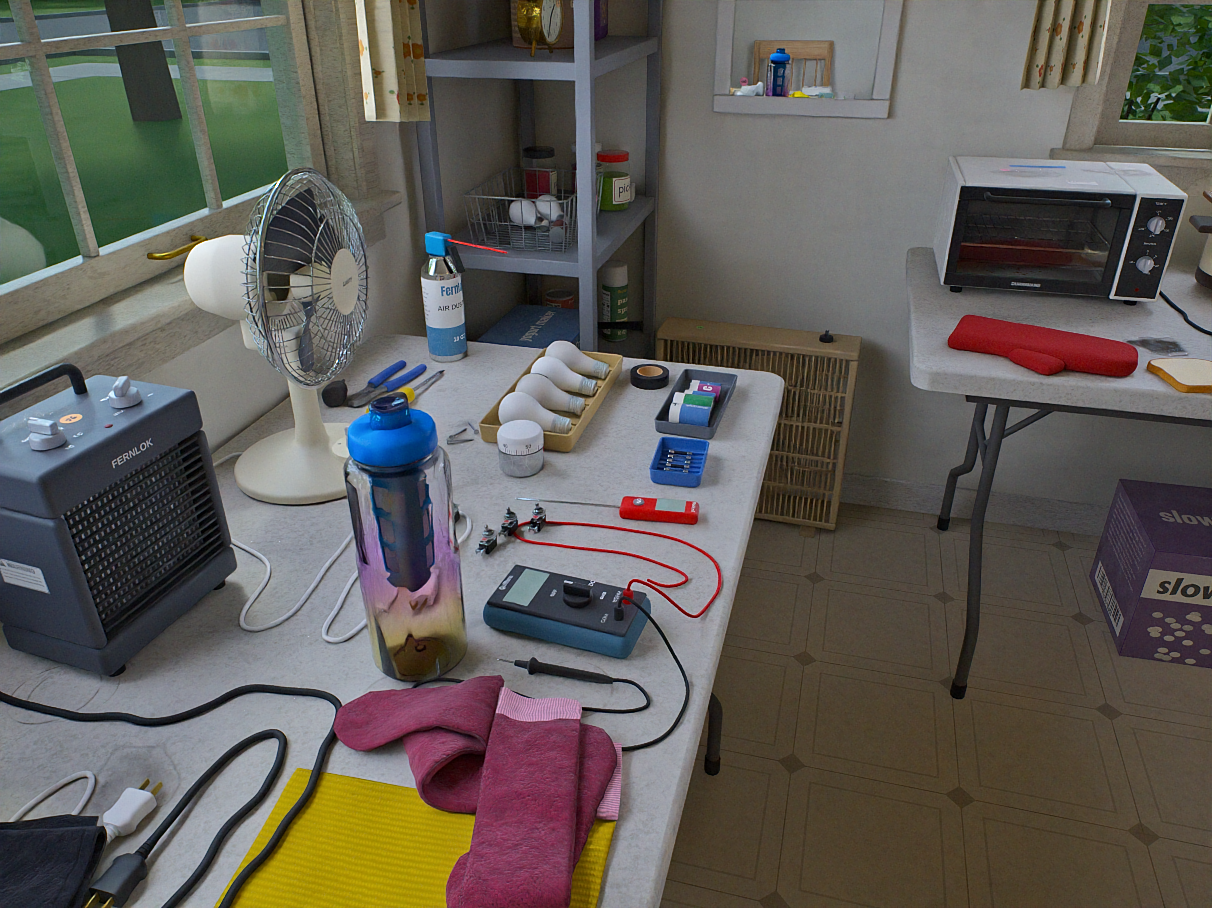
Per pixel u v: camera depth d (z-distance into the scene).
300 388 1.182
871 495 2.528
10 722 0.838
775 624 2.100
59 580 0.821
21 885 0.666
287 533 1.110
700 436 1.315
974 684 1.925
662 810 0.749
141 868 0.688
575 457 1.274
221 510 0.980
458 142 1.994
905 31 1.994
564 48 1.836
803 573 2.271
